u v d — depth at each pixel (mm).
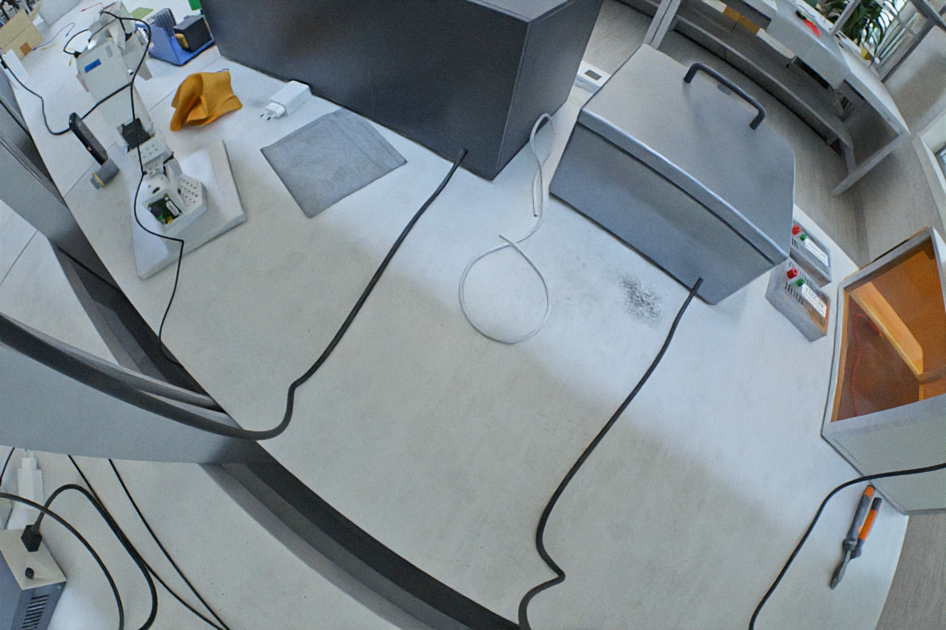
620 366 439
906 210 1338
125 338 894
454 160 516
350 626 310
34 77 627
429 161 523
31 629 176
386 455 381
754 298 498
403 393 406
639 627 327
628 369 438
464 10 303
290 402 358
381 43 394
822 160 2085
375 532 351
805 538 361
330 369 407
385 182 503
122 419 215
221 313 416
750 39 2154
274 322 420
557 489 378
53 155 494
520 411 410
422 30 349
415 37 362
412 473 377
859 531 349
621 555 359
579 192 477
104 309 915
